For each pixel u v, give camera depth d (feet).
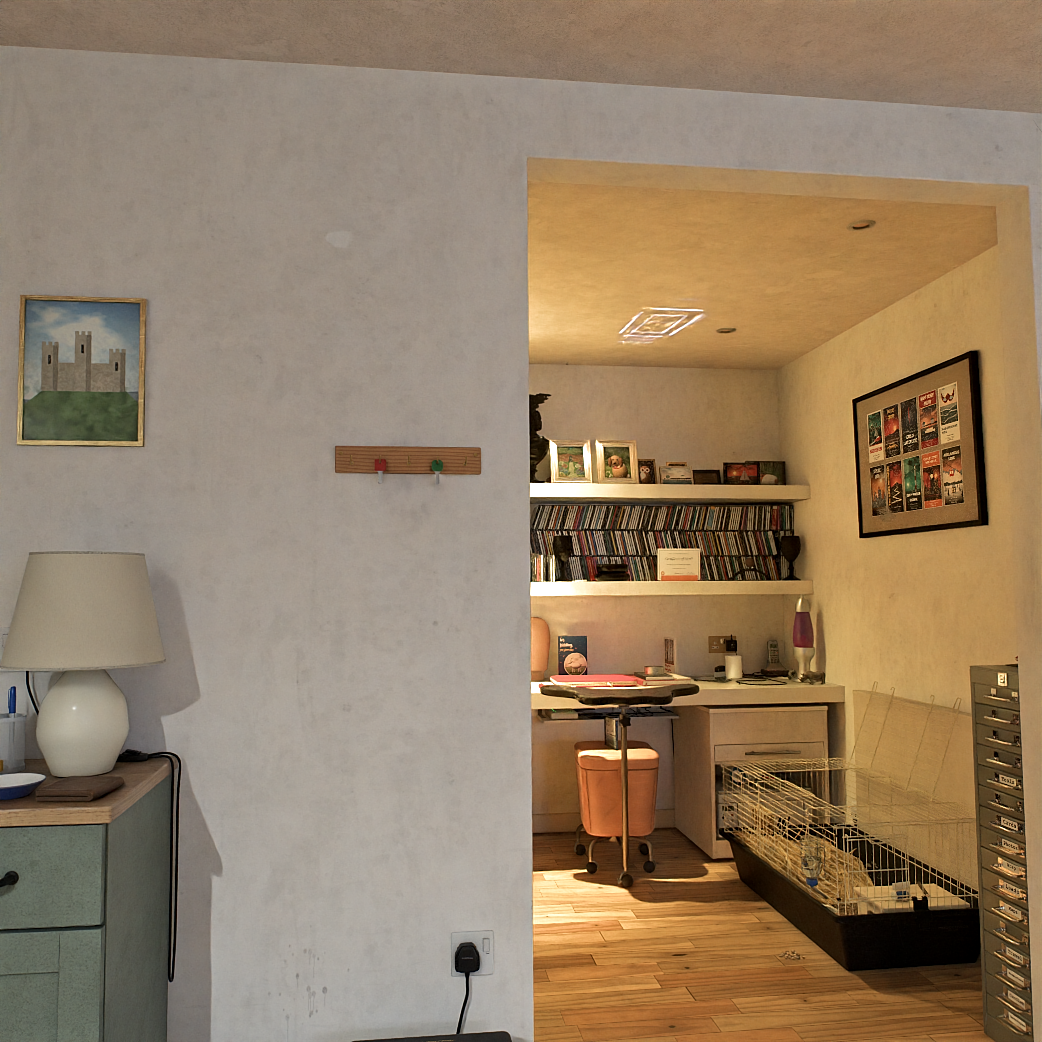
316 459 6.048
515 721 6.082
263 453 6.007
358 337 6.145
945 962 9.113
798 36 5.957
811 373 13.990
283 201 6.151
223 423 5.989
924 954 9.068
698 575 13.829
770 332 12.977
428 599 6.071
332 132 6.230
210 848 5.778
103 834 4.461
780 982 8.769
